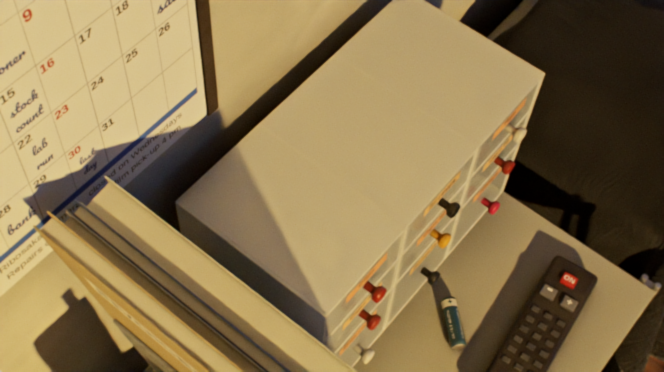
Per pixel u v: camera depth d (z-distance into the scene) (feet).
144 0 1.927
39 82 1.806
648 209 3.319
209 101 2.412
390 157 2.556
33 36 1.718
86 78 1.919
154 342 2.093
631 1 3.569
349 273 2.364
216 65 2.386
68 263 2.024
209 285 1.912
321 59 2.878
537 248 3.143
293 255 2.385
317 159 2.544
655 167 3.294
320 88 2.675
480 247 3.138
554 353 2.882
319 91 2.669
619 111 3.315
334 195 2.485
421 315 2.998
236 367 1.760
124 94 2.062
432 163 2.551
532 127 3.456
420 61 2.741
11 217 1.983
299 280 2.348
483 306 3.022
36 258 2.152
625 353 3.573
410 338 2.954
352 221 2.445
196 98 2.326
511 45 3.447
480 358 2.927
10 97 1.763
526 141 3.495
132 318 1.976
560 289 2.995
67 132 1.972
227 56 2.406
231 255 2.443
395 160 2.552
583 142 3.388
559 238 3.167
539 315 2.944
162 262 1.941
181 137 2.451
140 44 2.004
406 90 2.682
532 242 3.155
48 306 2.392
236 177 2.505
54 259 2.287
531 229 3.182
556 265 3.041
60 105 1.900
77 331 2.598
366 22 2.995
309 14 2.643
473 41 2.789
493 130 2.618
